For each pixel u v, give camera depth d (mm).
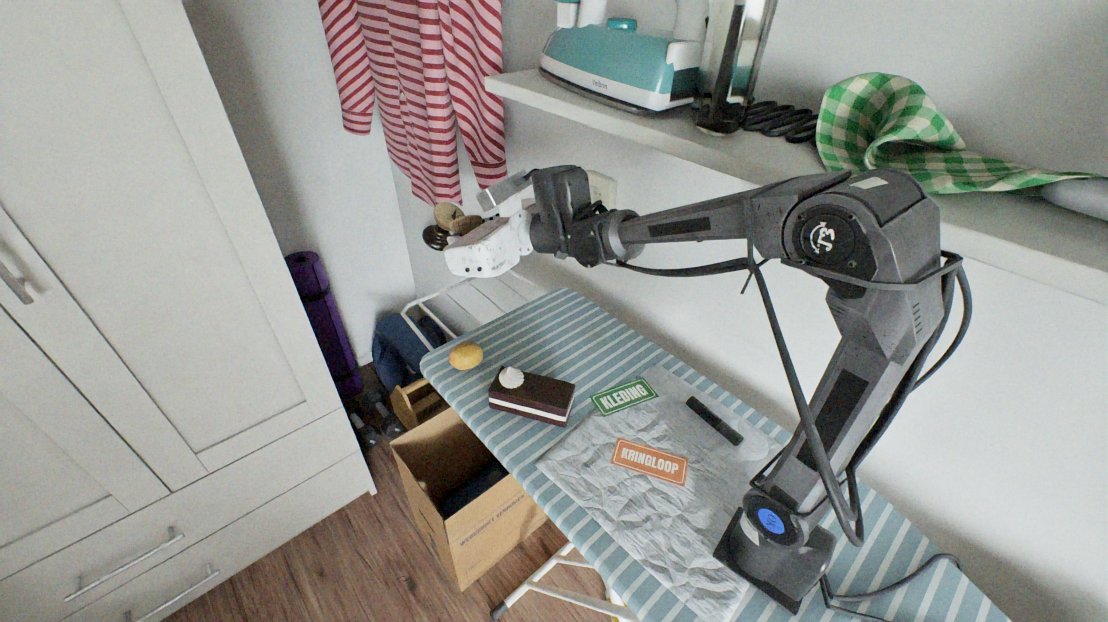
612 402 704
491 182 928
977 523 598
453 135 896
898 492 663
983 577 619
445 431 1284
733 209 367
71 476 857
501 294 1360
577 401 705
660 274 445
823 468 283
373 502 1462
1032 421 510
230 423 1019
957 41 437
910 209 296
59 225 685
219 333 912
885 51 479
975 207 351
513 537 1317
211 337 905
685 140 462
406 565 1316
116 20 626
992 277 487
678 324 861
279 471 1162
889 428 636
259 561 1314
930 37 450
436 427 1252
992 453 552
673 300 847
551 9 792
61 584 933
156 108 694
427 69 804
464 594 1261
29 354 727
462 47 825
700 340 836
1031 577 574
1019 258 307
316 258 1463
